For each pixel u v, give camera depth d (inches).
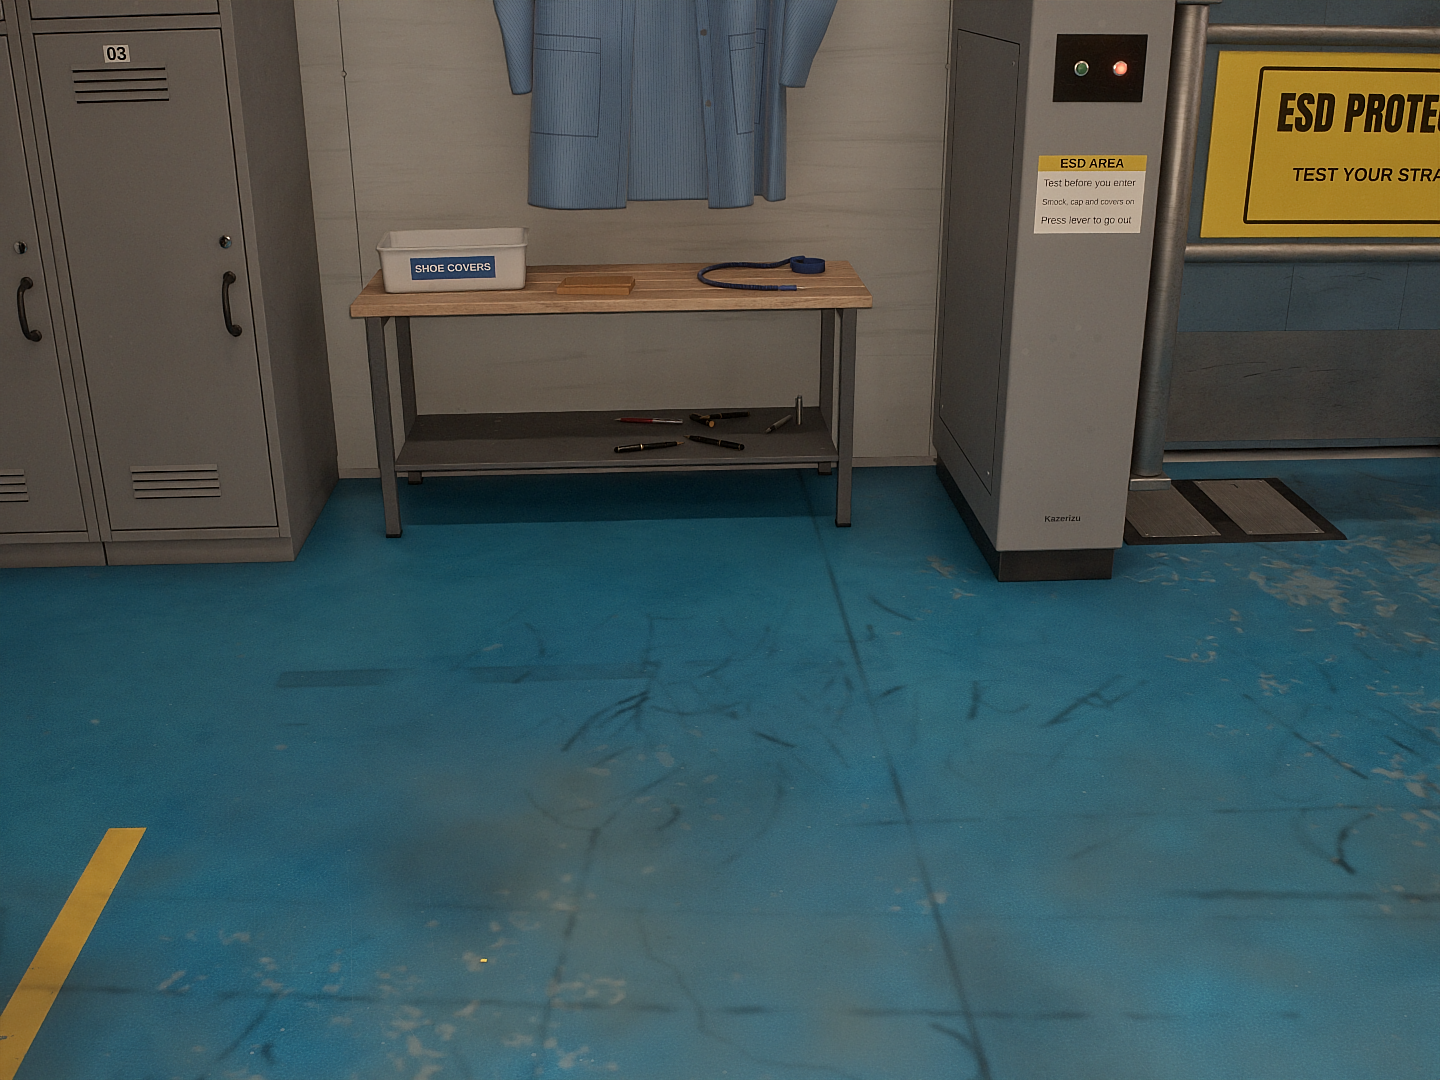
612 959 62.12
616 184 105.67
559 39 100.33
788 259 111.27
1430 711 81.49
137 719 81.66
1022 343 92.14
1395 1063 55.50
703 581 99.19
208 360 96.75
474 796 74.20
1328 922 63.84
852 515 110.47
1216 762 76.70
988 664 87.49
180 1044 57.09
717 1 101.10
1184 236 90.62
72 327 95.44
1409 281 118.61
